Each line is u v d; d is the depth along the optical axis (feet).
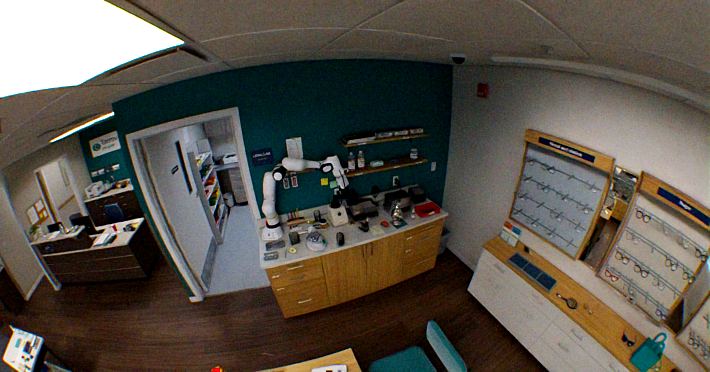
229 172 13.355
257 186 6.684
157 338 5.094
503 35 2.238
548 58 2.155
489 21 1.802
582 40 1.414
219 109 5.462
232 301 7.465
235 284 8.308
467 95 7.388
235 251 10.285
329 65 6.169
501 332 5.612
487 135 6.957
